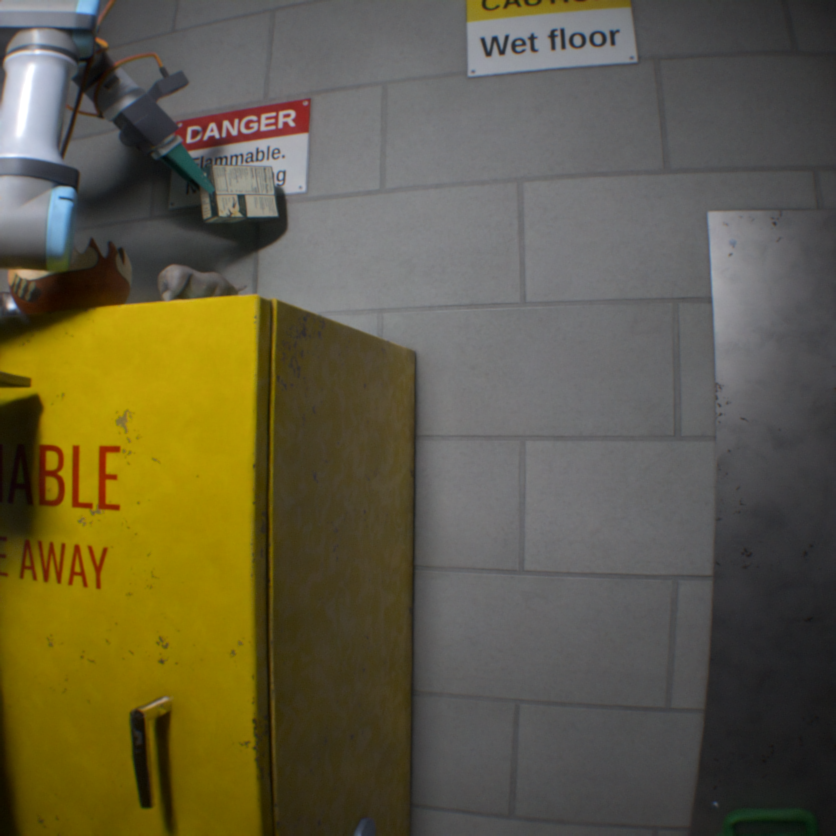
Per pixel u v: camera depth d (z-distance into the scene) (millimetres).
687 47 1035
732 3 1015
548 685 1053
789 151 988
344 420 888
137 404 741
